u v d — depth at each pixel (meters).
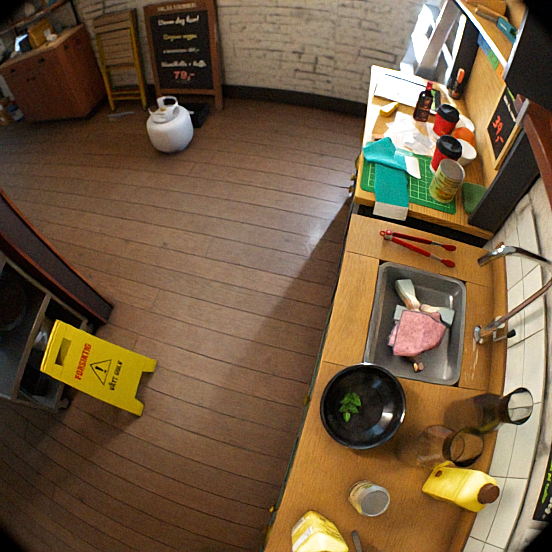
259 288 1.792
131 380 1.458
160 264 1.877
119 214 2.052
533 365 0.513
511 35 0.482
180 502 1.317
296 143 2.252
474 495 0.398
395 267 0.817
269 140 2.274
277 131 2.315
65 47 1.852
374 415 0.662
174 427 1.489
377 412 0.664
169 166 2.210
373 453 0.630
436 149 0.879
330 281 1.794
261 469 1.395
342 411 0.659
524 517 0.333
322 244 1.892
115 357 1.367
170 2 1.697
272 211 2.000
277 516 0.578
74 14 1.746
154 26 1.886
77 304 1.498
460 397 0.666
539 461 0.382
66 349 1.235
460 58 1.018
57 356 1.146
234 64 2.230
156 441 1.456
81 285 1.450
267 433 1.472
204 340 1.680
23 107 2.422
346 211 1.985
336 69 2.070
